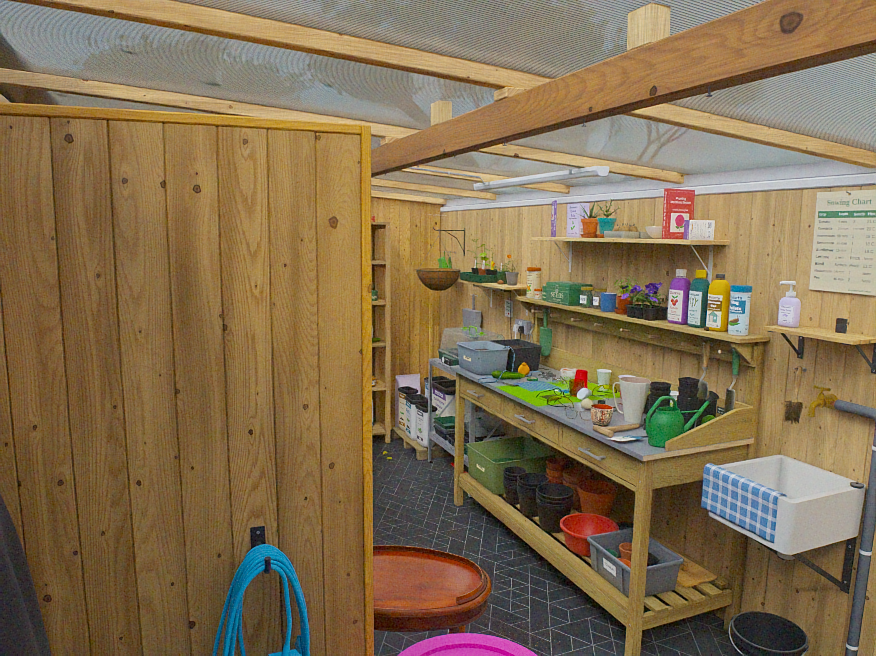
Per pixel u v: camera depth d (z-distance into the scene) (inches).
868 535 91.60
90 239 47.90
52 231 46.89
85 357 48.84
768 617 104.11
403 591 79.05
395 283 231.28
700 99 72.00
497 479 155.46
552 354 165.46
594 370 149.37
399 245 230.07
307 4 53.22
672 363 129.76
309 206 53.76
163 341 50.84
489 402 152.00
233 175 51.17
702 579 116.59
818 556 100.87
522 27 54.65
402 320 234.19
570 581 134.09
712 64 41.49
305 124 52.65
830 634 99.18
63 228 47.11
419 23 55.76
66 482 49.49
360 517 59.31
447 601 76.95
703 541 123.72
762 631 104.41
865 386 92.87
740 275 113.09
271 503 55.93
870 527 91.36
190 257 50.76
